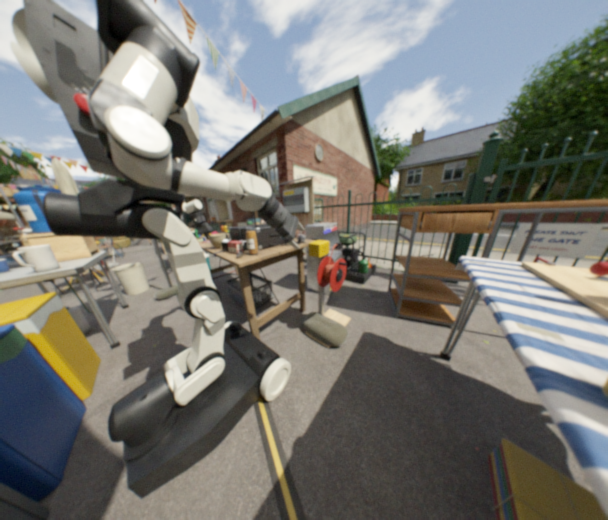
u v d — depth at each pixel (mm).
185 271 535
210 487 483
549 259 2333
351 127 5100
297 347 1055
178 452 466
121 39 255
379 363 898
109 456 552
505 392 690
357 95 4963
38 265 806
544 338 261
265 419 658
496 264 623
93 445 581
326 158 4276
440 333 1078
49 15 241
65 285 2346
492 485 440
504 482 407
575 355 226
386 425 620
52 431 525
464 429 583
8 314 590
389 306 1443
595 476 125
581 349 234
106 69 214
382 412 665
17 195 920
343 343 1004
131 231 409
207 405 598
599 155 970
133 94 223
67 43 260
